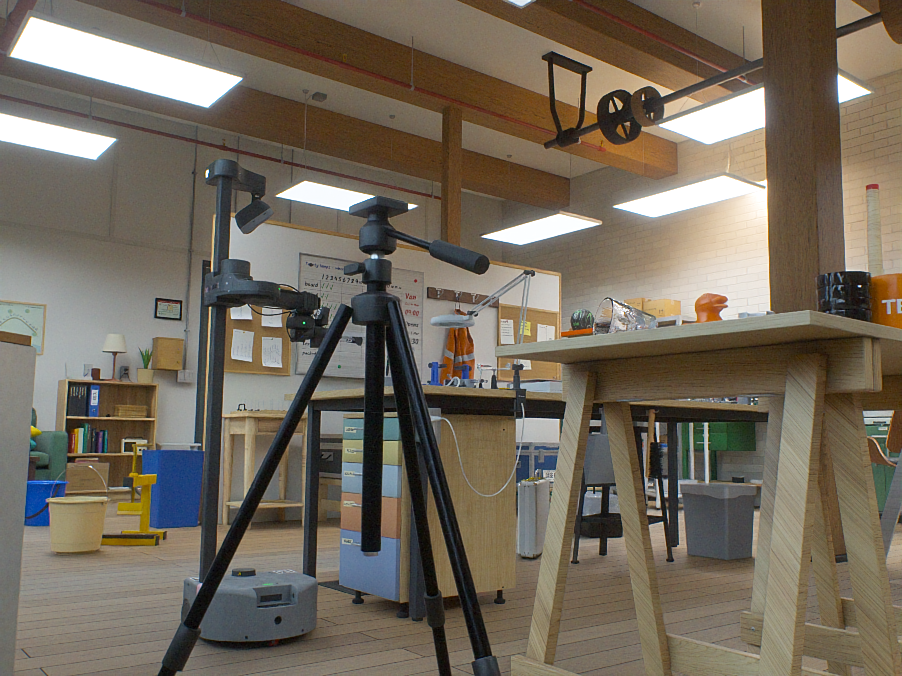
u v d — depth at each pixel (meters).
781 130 4.413
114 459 7.657
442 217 6.918
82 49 4.735
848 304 1.211
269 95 7.583
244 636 2.252
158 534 4.605
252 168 8.775
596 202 9.570
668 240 8.708
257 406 5.692
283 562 3.839
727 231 8.145
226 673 2.037
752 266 7.895
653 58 6.055
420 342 6.561
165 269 8.124
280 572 2.577
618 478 1.502
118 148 7.931
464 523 2.840
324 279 6.077
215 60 6.939
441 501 0.904
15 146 7.389
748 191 7.246
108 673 2.023
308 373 1.017
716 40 6.477
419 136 8.602
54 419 7.408
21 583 3.215
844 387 1.086
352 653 2.241
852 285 1.213
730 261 8.091
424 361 6.585
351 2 5.984
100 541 4.095
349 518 2.906
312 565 3.226
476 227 10.615
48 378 7.404
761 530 1.764
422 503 1.150
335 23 6.229
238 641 2.250
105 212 7.819
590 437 3.139
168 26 5.685
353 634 2.457
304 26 6.064
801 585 1.027
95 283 7.713
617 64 6.160
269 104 7.576
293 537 4.793
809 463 1.060
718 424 7.461
